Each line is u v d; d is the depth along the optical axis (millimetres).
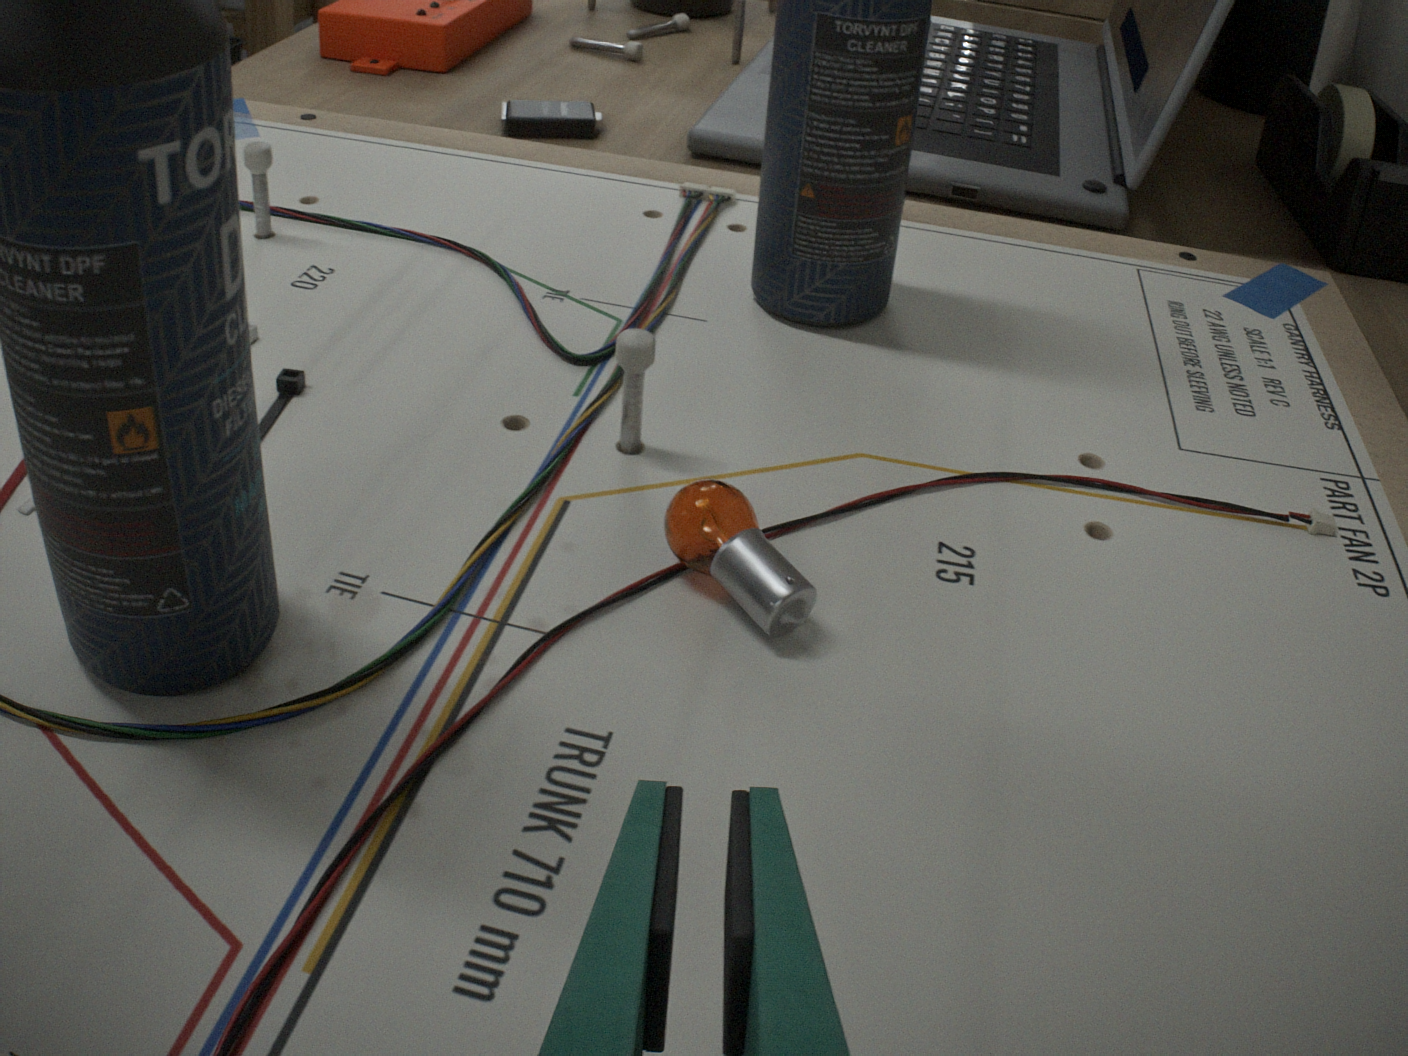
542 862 215
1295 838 225
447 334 391
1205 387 399
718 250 465
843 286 405
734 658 271
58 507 215
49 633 251
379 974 188
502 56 730
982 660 275
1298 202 596
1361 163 522
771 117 398
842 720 256
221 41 202
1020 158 597
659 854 115
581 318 409
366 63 684
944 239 492
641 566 297
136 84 185
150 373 206
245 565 239
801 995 88
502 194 497
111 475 210
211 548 229
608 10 847
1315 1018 182
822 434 357
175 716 236
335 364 369
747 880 110
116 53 181
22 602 258
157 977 178
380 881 207
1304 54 749
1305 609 295
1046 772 244
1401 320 501
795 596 271
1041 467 349
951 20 845
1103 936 205
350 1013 180
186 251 203
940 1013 190
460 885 208
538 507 315
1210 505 333
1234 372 410
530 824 223
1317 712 260
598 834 223
